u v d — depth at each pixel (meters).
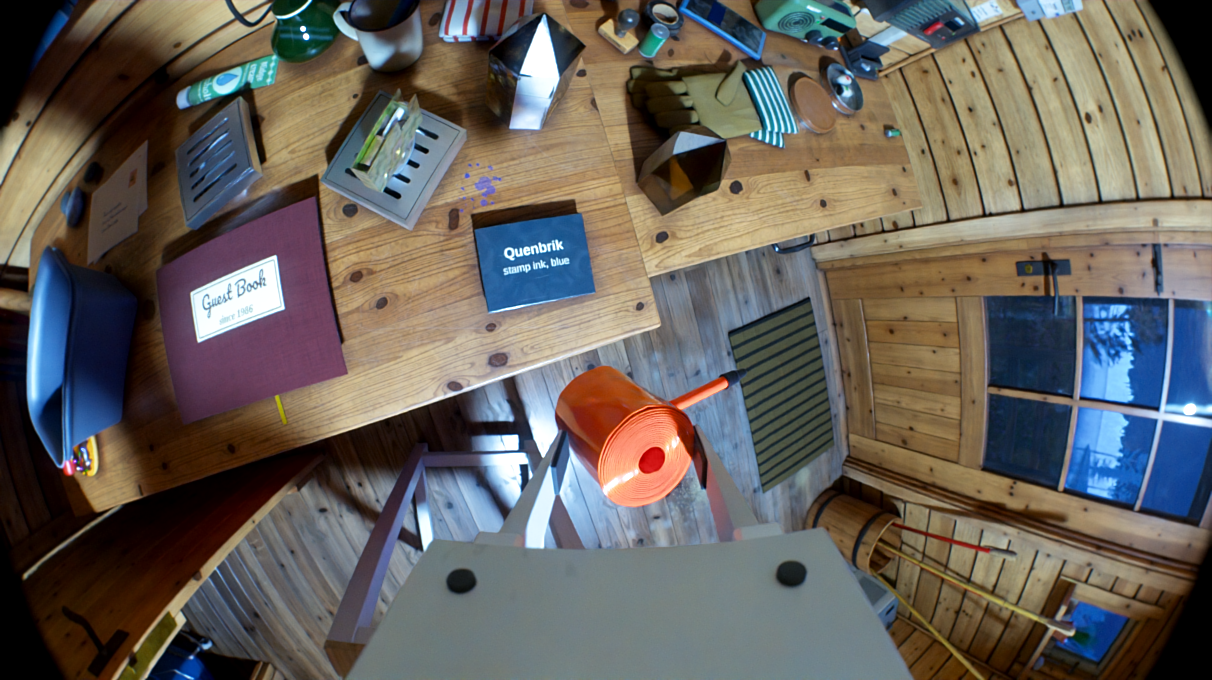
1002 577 0.787
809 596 0.057
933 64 0.715
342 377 0.325
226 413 0.283
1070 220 0.481
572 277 0.370
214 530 0.477
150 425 0.241
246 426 0.291
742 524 0.099
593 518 1.317
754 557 0.070
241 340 0.268
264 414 0.299
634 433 0.145
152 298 0.241
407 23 0.257
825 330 1.587
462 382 0.360
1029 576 0.660
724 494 0.115
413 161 0.324
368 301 0.330
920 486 1.247
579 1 0.427
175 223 0.247
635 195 0.463
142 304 0.234
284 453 0.998
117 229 0.205
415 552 1.139
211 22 0.191
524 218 0.369
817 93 0.534
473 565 0.072
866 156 0.591
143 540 0.369
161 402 0.249
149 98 0.201
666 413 0.150
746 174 0.509
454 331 0.356
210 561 0.372
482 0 0.320
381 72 0.313
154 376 0.245
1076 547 0.476
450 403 1.165
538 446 1.251
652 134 0.466
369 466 1.091
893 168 0.620
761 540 0.075
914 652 1.088
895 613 1.300
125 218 0.209
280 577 0.974
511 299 0.355
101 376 0.173
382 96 0.286
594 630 0.056
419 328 0.346
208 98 0.235
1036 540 0.655
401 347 0.342
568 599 0.064
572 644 0.053
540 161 0.370
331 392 0.322
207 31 0.198
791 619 0.053
